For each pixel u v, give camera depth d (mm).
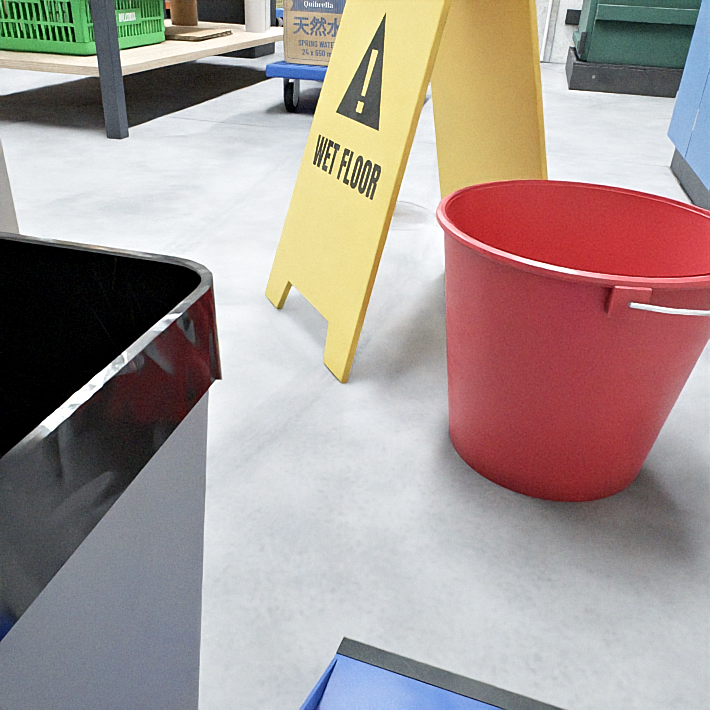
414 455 721
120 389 231
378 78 801
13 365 365
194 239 1254
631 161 1969
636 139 2253
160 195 1480
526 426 626
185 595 346
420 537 616
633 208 734
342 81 876
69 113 2209
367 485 676
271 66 2249
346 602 549
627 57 3143
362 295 806
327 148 901
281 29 3229
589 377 575
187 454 307
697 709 482
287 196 1516
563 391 589
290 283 988
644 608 558
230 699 472
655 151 2103
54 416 204
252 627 525
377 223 786
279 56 3883
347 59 868
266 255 1201
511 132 865
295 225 972
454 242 608
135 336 338
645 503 671
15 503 186
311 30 2225
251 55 3718
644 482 699
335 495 661
